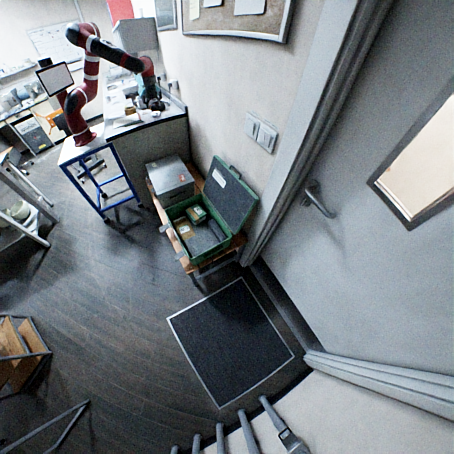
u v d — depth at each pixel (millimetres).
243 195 788
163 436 718
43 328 956
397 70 188
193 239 1031
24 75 1440
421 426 234
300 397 768
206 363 1035
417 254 300
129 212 1646
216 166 885
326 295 726
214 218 1064
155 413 802
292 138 445
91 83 751
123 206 1680
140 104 1038
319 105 328
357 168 385
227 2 314
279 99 420
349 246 516
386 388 391
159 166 1139
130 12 960
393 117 243
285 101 407
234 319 1219
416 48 143
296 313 1083
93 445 597
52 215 1420
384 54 189
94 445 599
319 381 807
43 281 1163
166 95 1211
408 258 326
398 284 372
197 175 1337
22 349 670
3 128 1695
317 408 601
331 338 796
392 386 369
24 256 1248
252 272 1425
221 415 838
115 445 629
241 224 867
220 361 1050
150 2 661
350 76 253
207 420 812
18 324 911
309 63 274
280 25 262
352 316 599
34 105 1604
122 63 588
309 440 443
